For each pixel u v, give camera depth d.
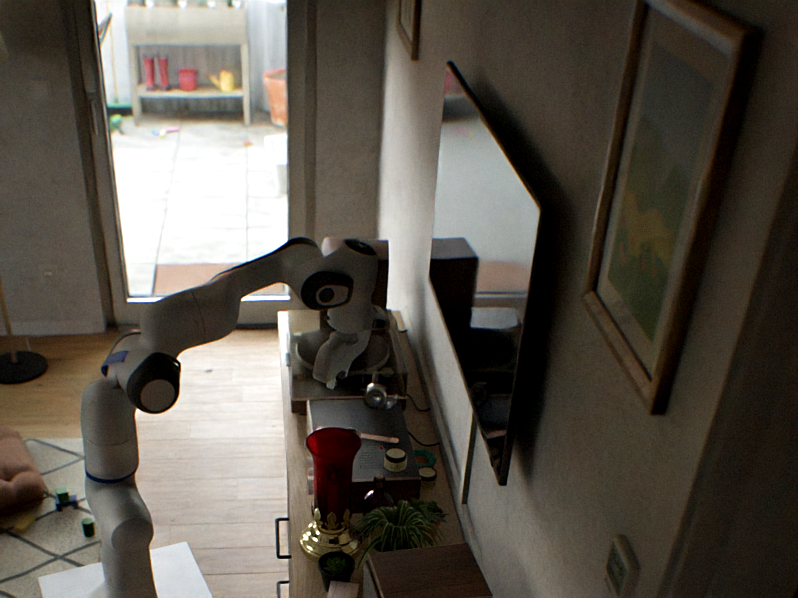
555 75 1.662
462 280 2.205
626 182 1.330
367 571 1.969
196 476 3.727
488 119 1.933
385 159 3.918
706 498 1.153
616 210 1.375
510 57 1.950
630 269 1.331
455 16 2.465
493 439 1.958
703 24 1.048
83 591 2.358
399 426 2.684
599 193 1.405
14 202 4.169
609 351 1.455
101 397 1.863
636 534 1.374
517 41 1.893
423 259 3.088
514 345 1.769
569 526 1.681
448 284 2.371
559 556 1.745
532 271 1.637
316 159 4.168
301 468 2.716
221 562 3.344
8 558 3.311
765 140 0.979
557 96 1.656
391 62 3.651
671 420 1.240
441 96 2.692
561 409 1.703
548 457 1.792
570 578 1.685
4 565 3.283
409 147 3.291
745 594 1.249
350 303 1.973
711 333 1.087
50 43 3.776
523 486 1.975
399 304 3.660
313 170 4.257
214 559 3.355
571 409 1.647
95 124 3.978
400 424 2.692
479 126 1.980
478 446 2.381
